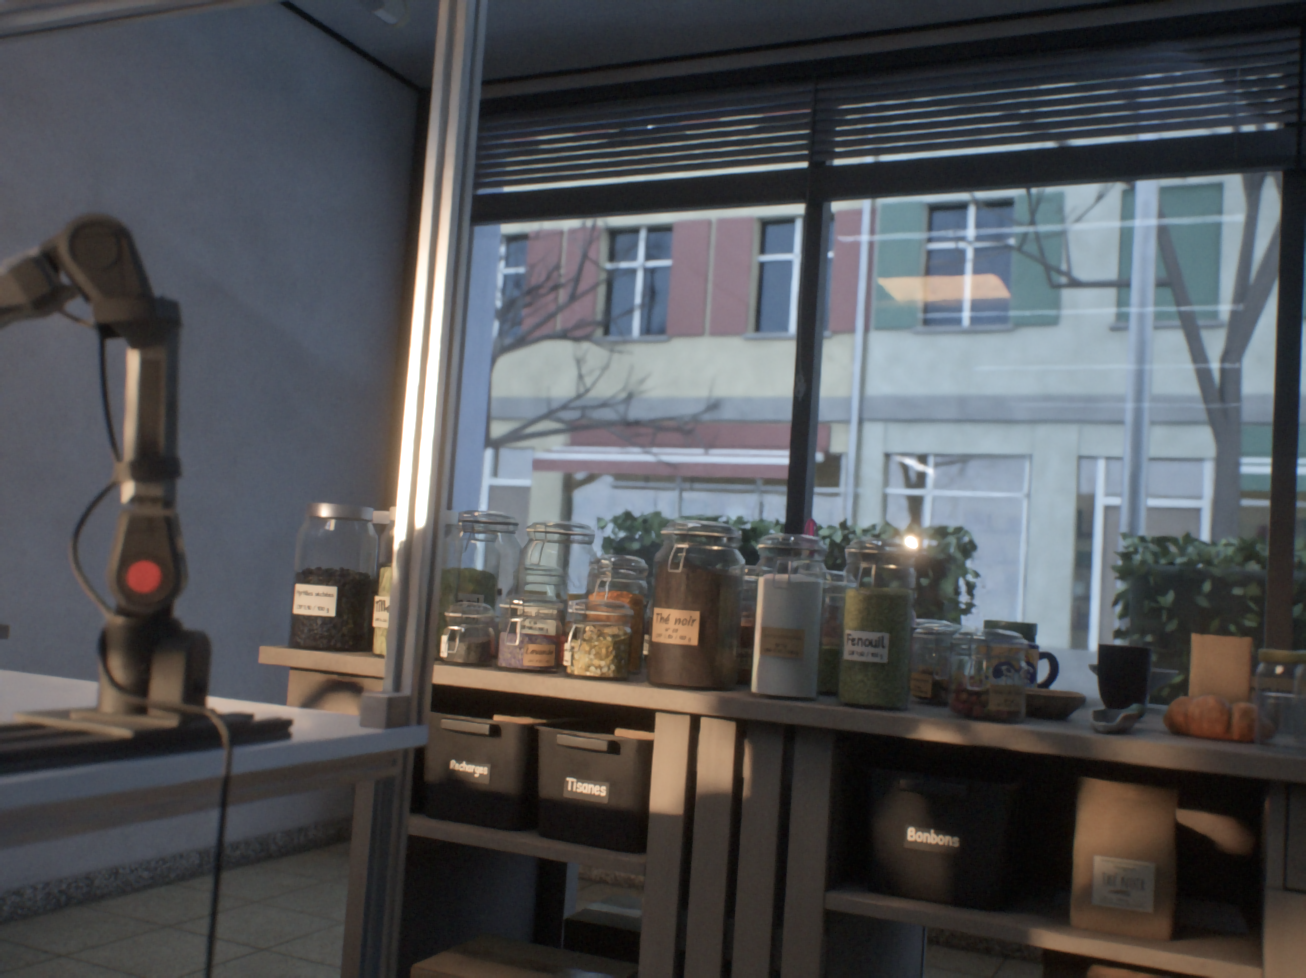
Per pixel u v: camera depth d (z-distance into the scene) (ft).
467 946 6.706
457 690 7.267
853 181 12.140
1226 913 5.579
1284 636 10.350
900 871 5.454
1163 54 11.067
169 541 3.562
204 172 11.479
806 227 12.443
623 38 12.576
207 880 11.500
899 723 5.256
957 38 11.770
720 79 12.774
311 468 12.928
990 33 11.643
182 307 11.297
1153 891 5.041
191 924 10.102
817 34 12.185
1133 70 11.152
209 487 11.665
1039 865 6.251
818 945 5.426
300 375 12.731
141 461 3.599
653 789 5.816
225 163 11.708
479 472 15.046
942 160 11.791
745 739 5.707
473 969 6.316
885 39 12.067
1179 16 10.972
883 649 5.407
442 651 6.331
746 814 5.616
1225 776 5.939
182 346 11.313
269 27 12.167
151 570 3.543
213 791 3.697
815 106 12.520
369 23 12.638
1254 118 10.695
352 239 13.392
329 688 6.661
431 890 7.098
